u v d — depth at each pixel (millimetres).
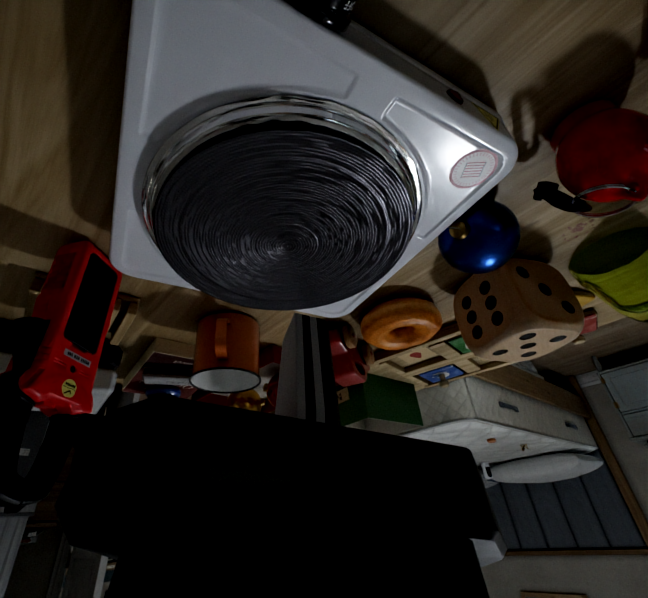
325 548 78
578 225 352
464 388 1733
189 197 222
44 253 335
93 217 303
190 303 423
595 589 2605
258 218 240
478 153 230
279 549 75
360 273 300
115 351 478
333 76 185
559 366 2868
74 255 306
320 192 225
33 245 325
